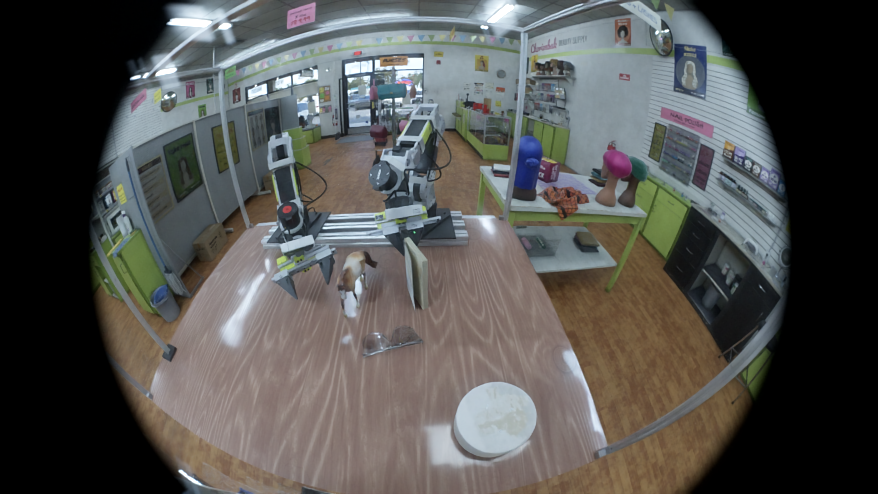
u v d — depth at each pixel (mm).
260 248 863
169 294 1204
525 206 1292
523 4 2923
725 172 1229
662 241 2263
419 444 369
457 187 3556
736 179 1073
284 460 282
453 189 3489
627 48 2198
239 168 2786
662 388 990
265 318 585
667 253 2172
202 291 620
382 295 703
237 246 867
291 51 5309
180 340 426
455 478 307
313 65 5830
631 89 2532
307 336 561
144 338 911
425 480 303
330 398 432
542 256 1779
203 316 533
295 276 744
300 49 5352
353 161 4714
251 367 447
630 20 1776
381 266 808
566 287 1912
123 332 780
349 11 3374
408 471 318
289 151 604
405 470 319
